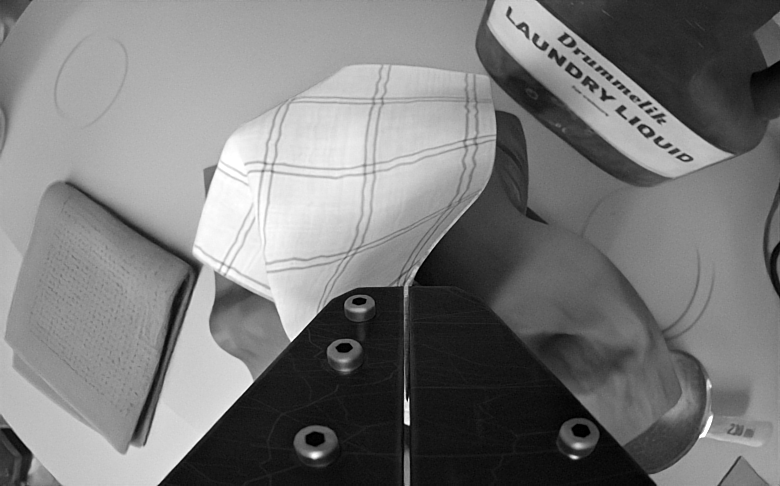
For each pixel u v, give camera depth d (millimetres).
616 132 218
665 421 251
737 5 93
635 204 274
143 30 285
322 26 283
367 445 59
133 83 282
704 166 199
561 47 189
